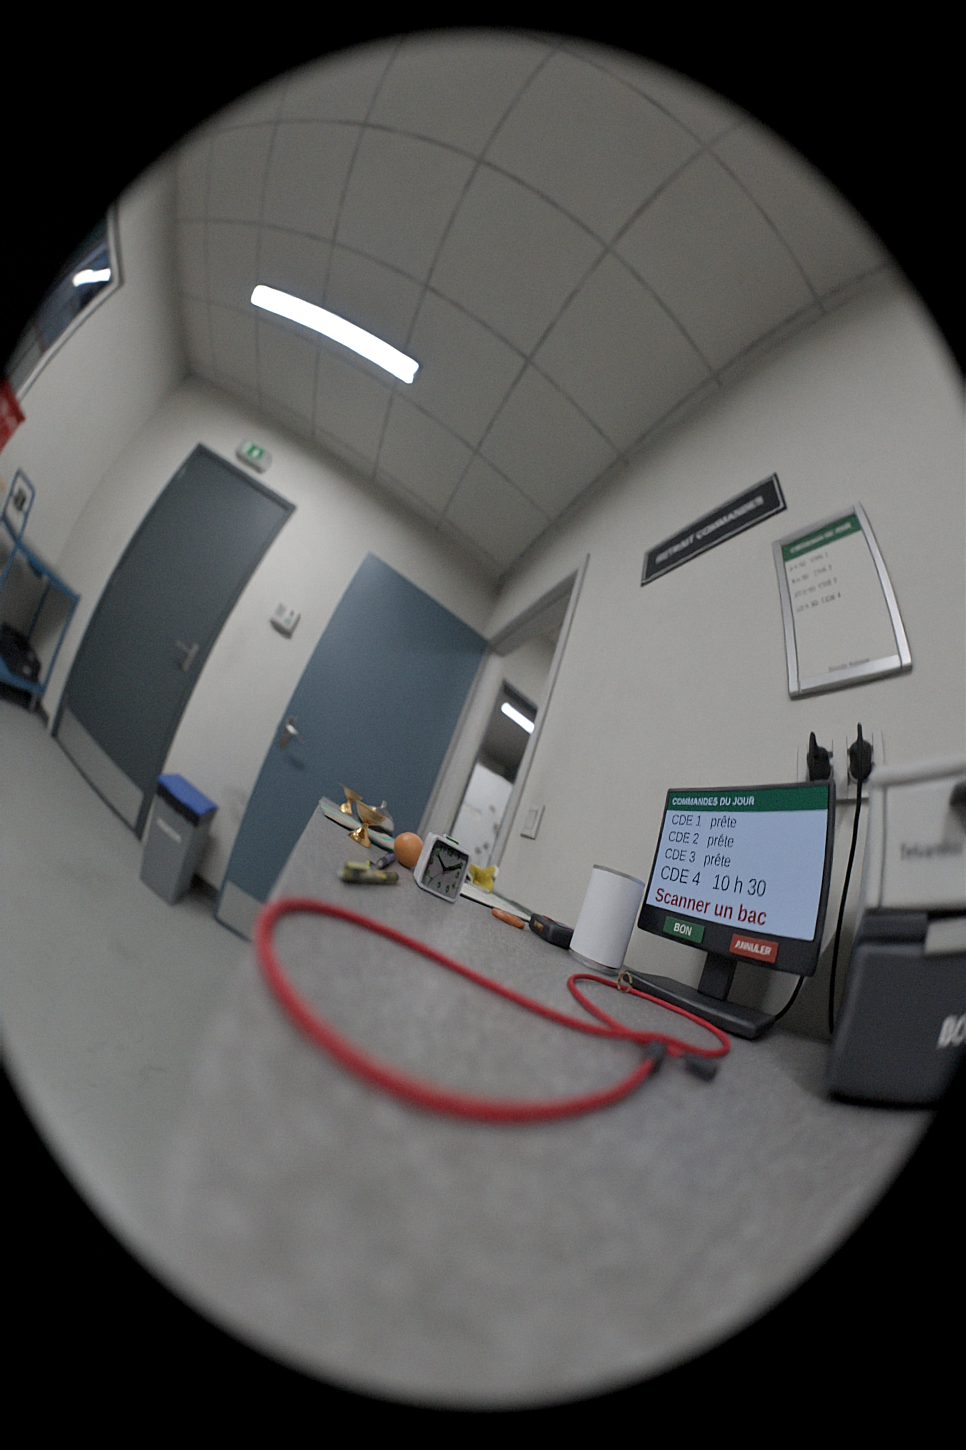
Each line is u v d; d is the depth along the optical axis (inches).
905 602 7.75
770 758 15.91
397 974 5.33
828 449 14.16
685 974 15.33
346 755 67.95
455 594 92.95
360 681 71.05
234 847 54.98
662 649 29.27
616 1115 3.05
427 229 27.69
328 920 5.82
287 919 4.72
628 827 24.96
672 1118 2.95
